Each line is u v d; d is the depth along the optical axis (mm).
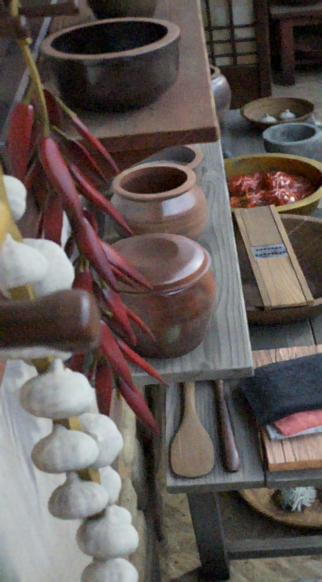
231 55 3163
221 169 1718
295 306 1852
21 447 955
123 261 881
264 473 1669
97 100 1004
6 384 925
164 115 1012
